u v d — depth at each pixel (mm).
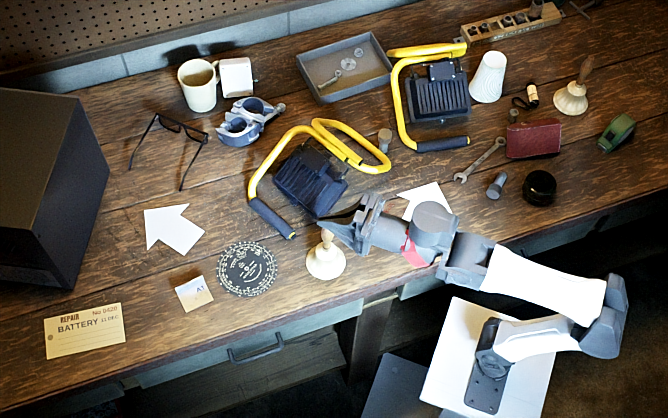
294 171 1564
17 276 1476
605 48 1879
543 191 1609
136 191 1629
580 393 2370
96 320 1481
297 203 1590
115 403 2036
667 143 1745
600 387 2382
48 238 1351
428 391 1501
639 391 2381
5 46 1560
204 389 2145
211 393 2140
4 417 1418
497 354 1390
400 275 1563
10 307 1490
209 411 2115
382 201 1195
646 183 1689
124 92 1757
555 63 1849
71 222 1451
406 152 1705
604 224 1828
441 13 1916
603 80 1829
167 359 1469
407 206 1636
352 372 2222
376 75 1804
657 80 1836
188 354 1487
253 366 2183
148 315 1493
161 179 1646
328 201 1566
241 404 2157
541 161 1707
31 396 1407
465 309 1589
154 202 1618
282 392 2336
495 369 1422
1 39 1541
